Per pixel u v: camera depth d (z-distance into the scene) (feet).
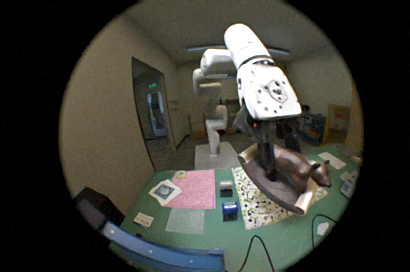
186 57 9.098
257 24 3.930
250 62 0.430
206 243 0.653
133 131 4.010
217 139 2.664
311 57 5.548
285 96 0.408
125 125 3.487
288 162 0.379
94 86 1.749
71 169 0.959
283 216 0.762
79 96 1.252
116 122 2.966
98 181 1.804
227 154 2.782
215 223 0.877
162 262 0.252
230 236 0.706
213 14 3.320
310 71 6.480
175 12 2.761
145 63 4.548
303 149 6.538
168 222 0.879
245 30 0.433
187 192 1.356
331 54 3.143
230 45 0.523
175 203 1.156
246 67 0.428
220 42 6.726
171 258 0.298
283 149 0.428
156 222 0.855
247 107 0.449
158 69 6.297
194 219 0.939
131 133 3.861
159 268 0.293
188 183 1.549
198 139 11.891
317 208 0.637
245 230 0.742
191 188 1.437
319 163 0.251
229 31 0.488
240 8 2.712
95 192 1.182
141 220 0.836
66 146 0.905
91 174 1.609
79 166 1.246
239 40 0.450
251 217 0.877
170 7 2.304
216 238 0.702
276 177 0.502
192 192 1.354
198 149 3.287
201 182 1.557
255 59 0.412
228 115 11.753
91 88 1.646
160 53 6.248
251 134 0.437
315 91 6.700
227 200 1.180
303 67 7.234
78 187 1.030
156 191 1.363
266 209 0.925
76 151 1.223
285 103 0.399
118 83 2.870
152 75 10.746
